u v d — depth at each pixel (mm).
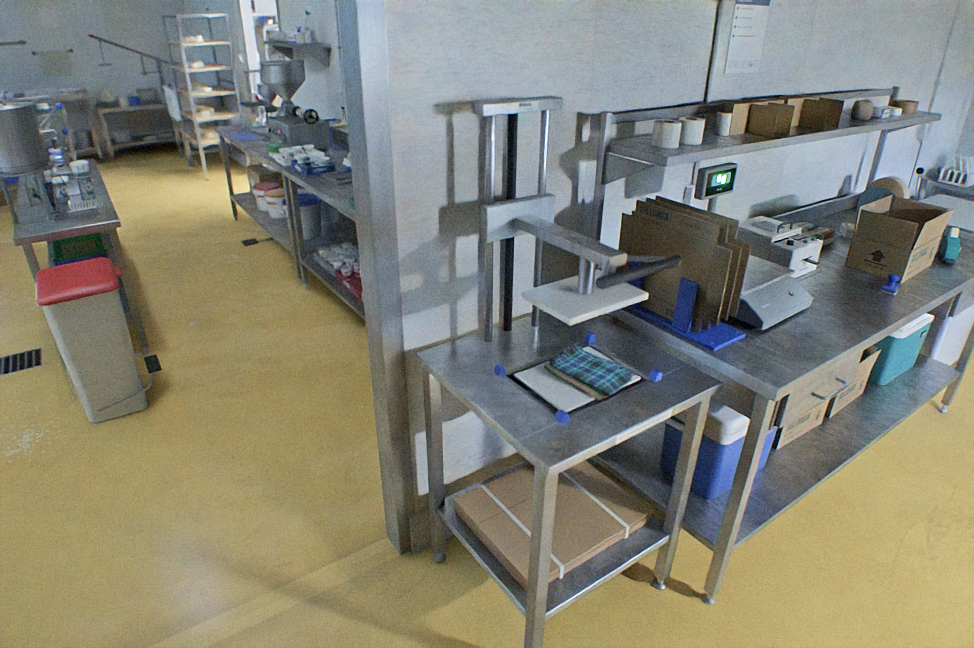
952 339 3073
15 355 3389
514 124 1609
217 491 2441
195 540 2210
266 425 2836
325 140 4247
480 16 1536
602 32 1775
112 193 6422
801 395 1685
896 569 2093
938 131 3447
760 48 2210
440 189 1673
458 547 2203
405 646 1849
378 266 1654
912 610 1941
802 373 1614
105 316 2652
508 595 1738
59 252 3788
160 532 2240
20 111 2741
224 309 3921
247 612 1945
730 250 1621
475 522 1901
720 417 1942
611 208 2092
